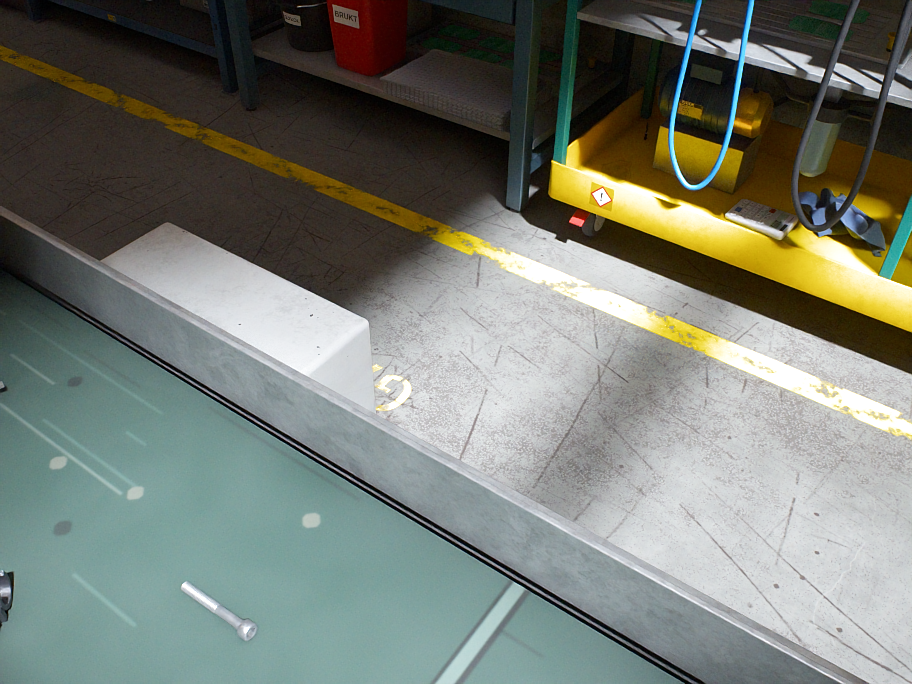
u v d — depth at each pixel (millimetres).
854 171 2152
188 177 2428
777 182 2149
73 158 2509
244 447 537
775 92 2371
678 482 1611
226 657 432
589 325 1951
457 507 467
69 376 584
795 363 1860
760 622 1392
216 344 531
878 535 1521
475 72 2385
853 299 1766
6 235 642
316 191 2373
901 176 2088
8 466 524
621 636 449
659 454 1663
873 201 2087
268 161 2495
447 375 1826
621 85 2517
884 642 1364
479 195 2361
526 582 476
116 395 571
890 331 1942
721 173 2088
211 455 532
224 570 470
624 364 1854
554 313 1982
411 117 2705
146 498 507
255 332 650
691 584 1446
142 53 3076
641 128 2356
